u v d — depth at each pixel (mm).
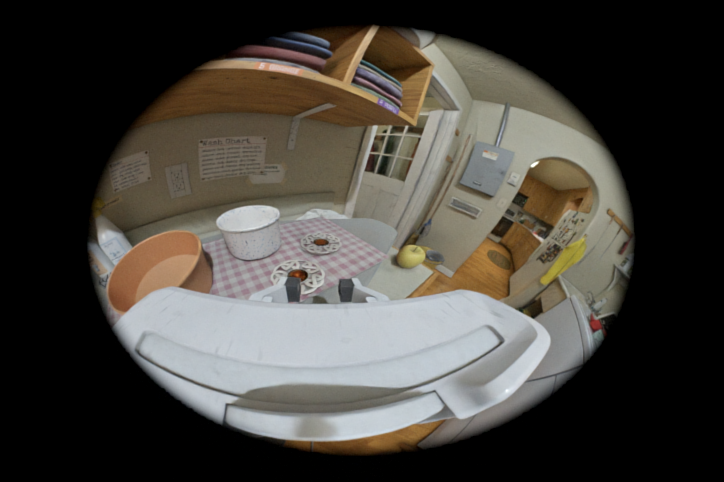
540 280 849
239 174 330
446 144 931
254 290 166
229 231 157
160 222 202
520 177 791
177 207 239
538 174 1651
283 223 338
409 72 157
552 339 264
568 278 588
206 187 280
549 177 1393
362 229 383
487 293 1451
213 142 206
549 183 1645
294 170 447
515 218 2856
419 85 180
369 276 242
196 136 158
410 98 223
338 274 231
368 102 178
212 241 221
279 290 84
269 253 221
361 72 118
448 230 1521
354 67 90
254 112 209
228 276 171
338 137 444
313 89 125
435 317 57
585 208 542
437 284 1506
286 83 93
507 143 715
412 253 357
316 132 382
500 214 1065
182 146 148
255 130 261
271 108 201
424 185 1251
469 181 1094
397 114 223
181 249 155
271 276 182
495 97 418
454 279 1625
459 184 1249
